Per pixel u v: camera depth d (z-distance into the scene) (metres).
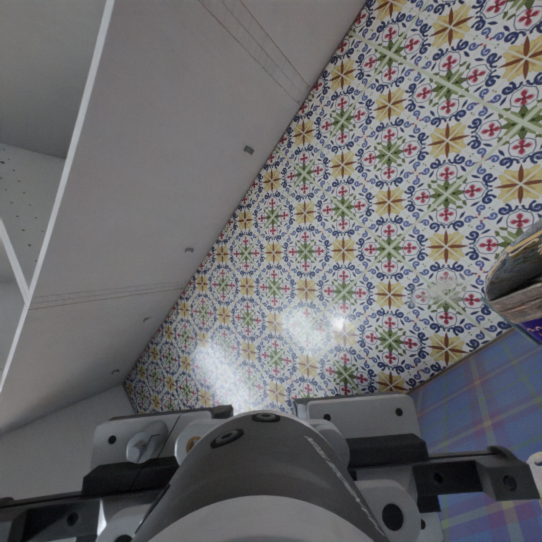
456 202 0.431
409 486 0.082
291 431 0.068
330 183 0.548
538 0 0.377
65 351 0.692
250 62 0.439
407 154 0.468
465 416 0.292
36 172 0.769
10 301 1.043
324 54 0.520
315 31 0.474
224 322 0.739
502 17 0.397
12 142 0.788
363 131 0.508
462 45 0.422
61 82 0.758
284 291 0.623
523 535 0.157
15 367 0.623
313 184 0.570
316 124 0.561
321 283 0.569
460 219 0.429
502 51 0.397
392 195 0.483
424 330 0.464
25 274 0.535
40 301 0.528
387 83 0.482
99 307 0.647
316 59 0.517
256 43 0.424
